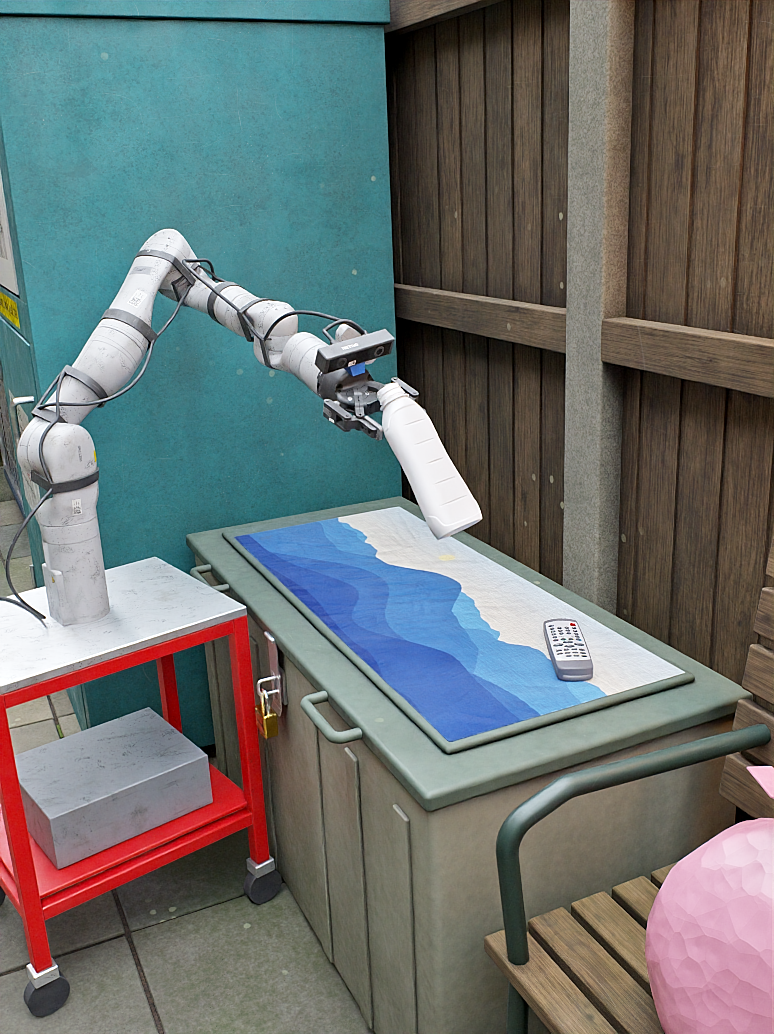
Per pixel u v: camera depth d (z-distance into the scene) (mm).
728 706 1370
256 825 1839
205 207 2024
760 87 1334
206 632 1681
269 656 1695
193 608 1720
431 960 1292
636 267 1617
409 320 2384
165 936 1822
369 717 1365
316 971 1725
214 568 1949
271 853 1948
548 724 1323
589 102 1580
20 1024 1639
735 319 1448
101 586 1689
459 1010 1321
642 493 1707
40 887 1627
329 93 2070
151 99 1927
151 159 1956
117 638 1616
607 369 1678
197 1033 1607
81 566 1651
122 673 2213
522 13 1778
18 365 2283
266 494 2247
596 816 1334
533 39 1759
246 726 1775
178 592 1792
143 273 1744
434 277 2233
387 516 2150
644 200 1571
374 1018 1553
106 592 1708
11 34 1797
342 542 2004
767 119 1332
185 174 1990
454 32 1985
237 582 1858
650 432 1660
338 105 2084
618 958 1166
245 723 1772
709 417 1526
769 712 1247
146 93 1920
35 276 1922
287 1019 1627
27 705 2683
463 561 1876
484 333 1992
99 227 1948
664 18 1471
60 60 1842
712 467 1537
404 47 2179
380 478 2360
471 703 1364
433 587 1761
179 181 1989
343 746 1464
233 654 1740
